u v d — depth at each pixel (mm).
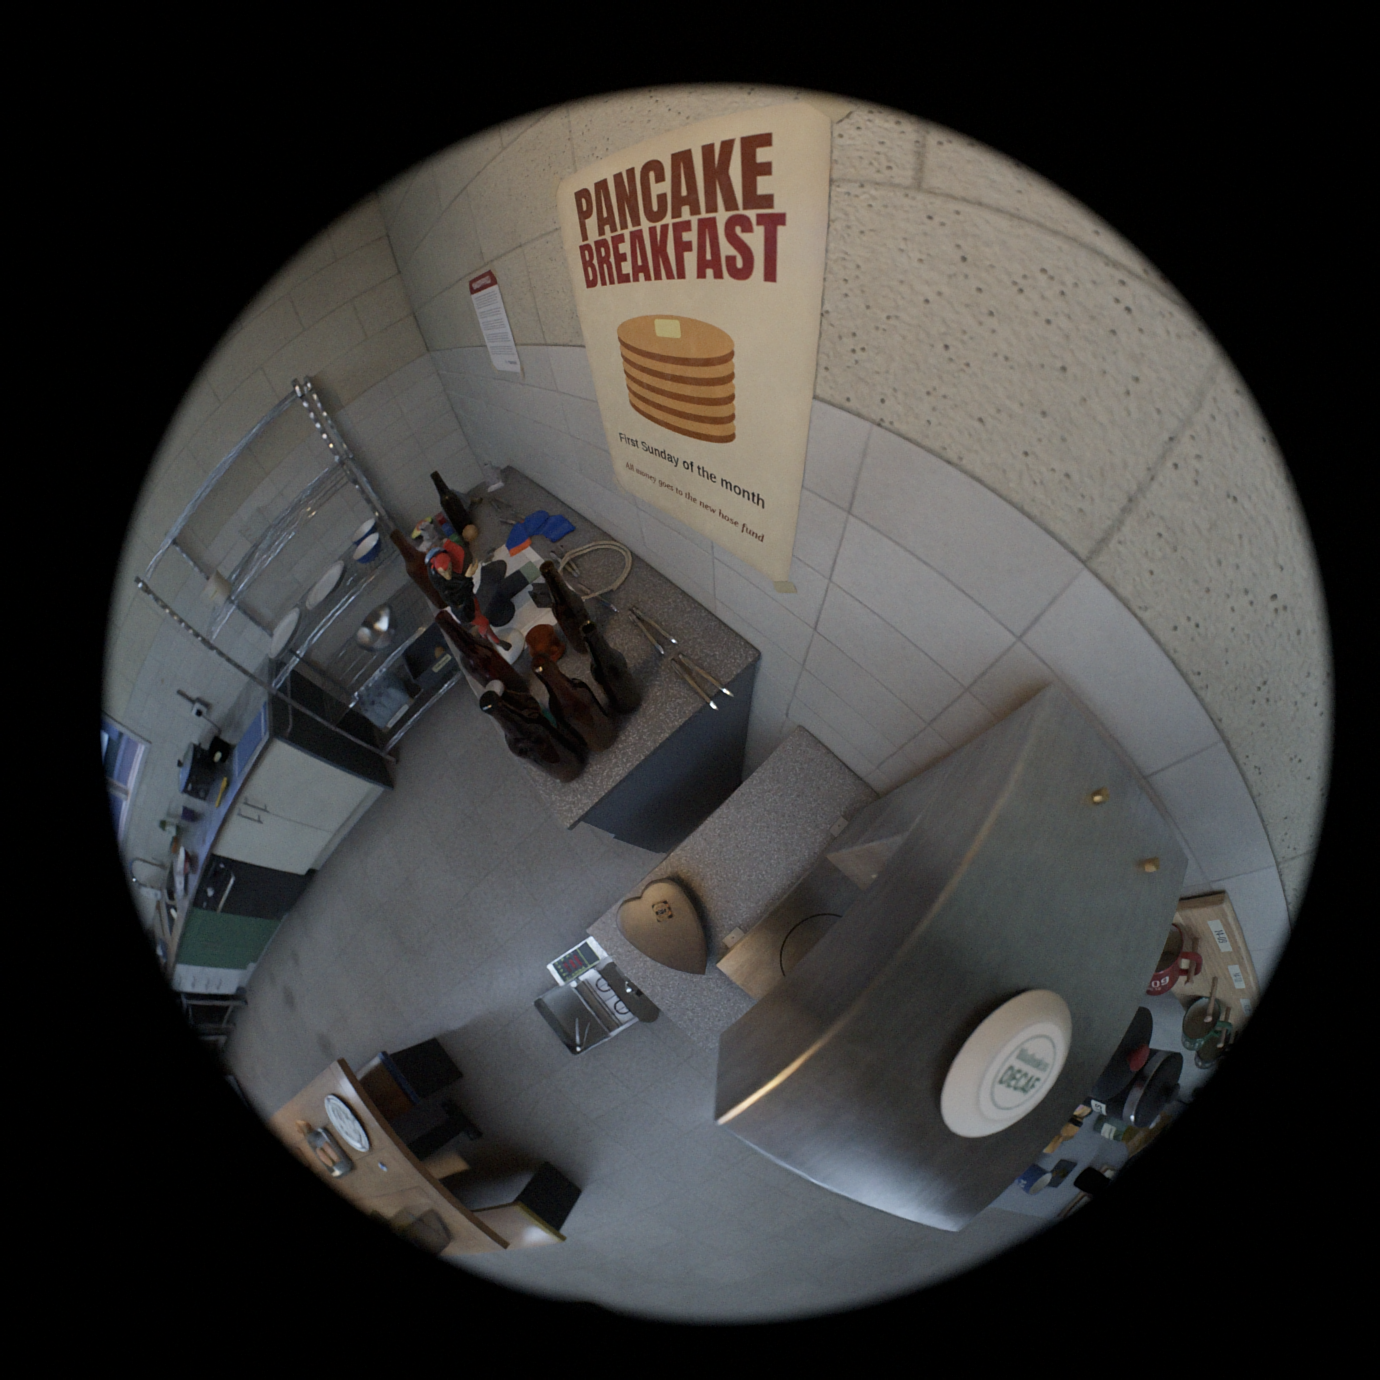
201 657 681
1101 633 221
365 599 1459
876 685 545
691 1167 912
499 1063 1123
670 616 791
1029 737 230
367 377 762
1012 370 149
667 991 613
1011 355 141
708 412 396
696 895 695
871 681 548
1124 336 65
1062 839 194
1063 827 197
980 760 302
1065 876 183
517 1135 929
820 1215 702
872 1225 605
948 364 182
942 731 489
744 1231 669
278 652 911
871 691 565
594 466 709
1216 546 92
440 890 1485
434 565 500
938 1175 96
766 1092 145
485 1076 1077
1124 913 160
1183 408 63
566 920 1460
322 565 1140
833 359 245
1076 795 206
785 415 330
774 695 847
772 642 700
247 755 820
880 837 432
